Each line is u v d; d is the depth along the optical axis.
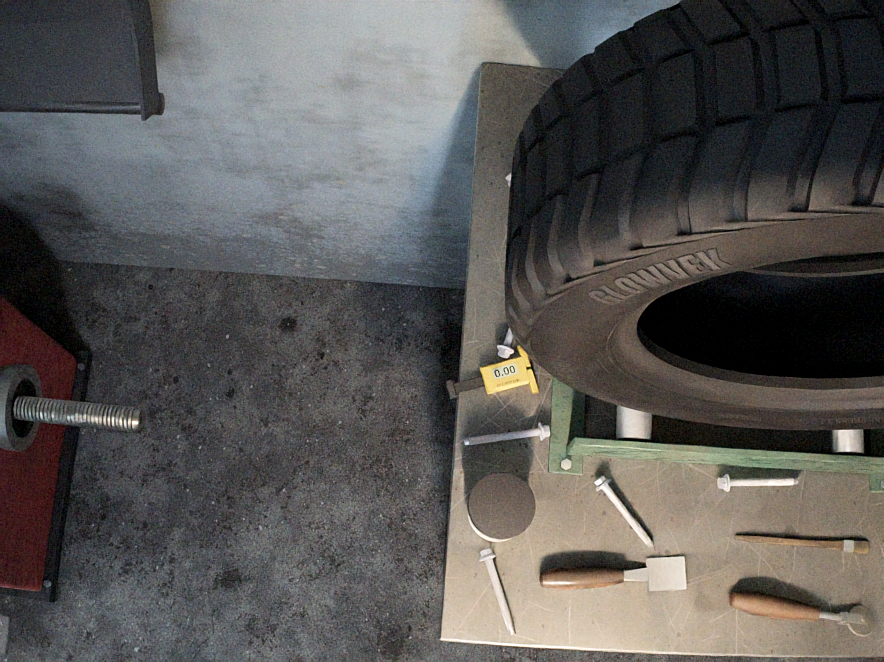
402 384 2.002
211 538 1.899
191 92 1.349
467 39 1.179
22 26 1.048
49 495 1.854
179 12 1.156
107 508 1.914
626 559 1.031
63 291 2.059
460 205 1.659
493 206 1.158
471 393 1.087
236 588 1.868
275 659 1.827
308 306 2.052
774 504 1.049
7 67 1.083
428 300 2.057
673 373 0.897
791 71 0.519
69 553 1.884
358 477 1.939
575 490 1.054
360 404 1.988
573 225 0.622
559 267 0.655
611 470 1.061
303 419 1.975
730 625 1.008
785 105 0.518
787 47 0.525
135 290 2.059
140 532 1.900
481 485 0.993
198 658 1.825
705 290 1.061
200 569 1.879
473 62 1.228
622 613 1.013
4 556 1.643
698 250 0.565
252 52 1.240
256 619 1.850
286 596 1.865
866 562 1.028
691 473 1.060
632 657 1.832
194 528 1.904
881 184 0.487
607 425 1.077
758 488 1.055
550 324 0.723
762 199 0.520
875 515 1.044
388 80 1.288
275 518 1.914
